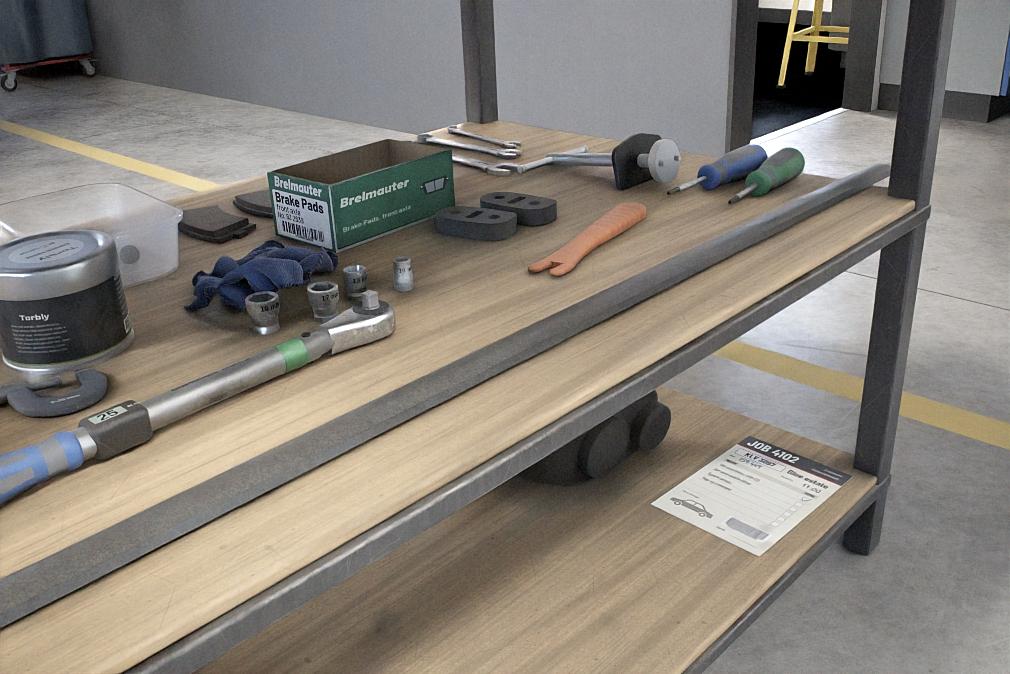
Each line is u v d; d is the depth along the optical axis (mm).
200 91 4439
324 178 1030
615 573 1031
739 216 1002
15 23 4620
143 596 484
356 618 981
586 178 1155
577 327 744
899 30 3461
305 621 979
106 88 4716
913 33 976
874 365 1131
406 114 3493
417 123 3467
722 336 781
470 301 820
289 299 840
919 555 1223
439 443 610
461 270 888
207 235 992
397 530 556
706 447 1255
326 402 665
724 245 888
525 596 1003
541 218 993
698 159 1216
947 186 2684
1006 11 3194
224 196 1145
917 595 1155
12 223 2700
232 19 4066
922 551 1230
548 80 2980
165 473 589
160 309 830
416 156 1064
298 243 976
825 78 4223
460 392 662
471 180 1165
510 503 1157
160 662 458
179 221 1026
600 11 2761
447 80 3288
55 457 573
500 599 1000
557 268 861
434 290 846
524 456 627
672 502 1144
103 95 4537
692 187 1104
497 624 965
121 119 3988
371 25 3465
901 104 1009
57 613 473
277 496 562
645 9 2655
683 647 926
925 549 1234
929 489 1355
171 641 465
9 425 651
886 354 1116
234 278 799
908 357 1732
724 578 1016
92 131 3795
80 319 717
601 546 1074
